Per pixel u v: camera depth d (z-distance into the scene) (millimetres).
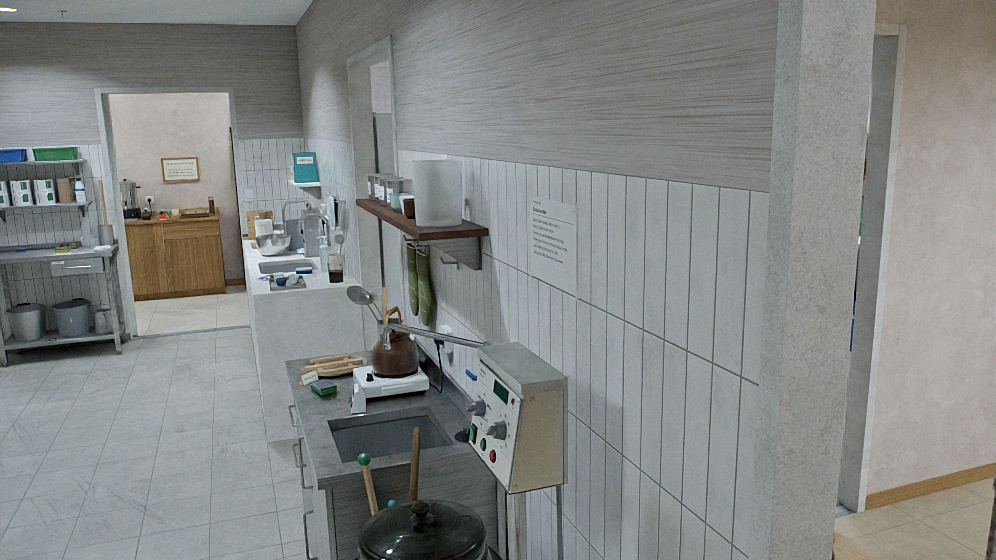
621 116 1321
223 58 6271
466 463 2140
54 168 5996
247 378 5400
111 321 6078
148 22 5982
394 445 2483
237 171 6479
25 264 6054
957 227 3263
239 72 6335
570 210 1552
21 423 4640
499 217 1972
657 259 1253
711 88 1071
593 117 1421
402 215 2386
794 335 971
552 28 1555
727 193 1060
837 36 904
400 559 1508
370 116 4059
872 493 3393
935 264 3259
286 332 4210
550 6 1555
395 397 2575
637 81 1259
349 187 4371
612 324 1427
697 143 1116
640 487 1381
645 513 1372
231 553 3176
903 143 3063
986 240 3343
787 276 949
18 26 5724
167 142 8068
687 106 1131
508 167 1875
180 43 6137
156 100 7952
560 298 1647
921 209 3168
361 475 2036
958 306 3361
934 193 3177
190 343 6312
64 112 5944
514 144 1821
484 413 1400
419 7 2534
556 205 1616
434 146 2516
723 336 1100
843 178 949
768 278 982
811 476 1030
